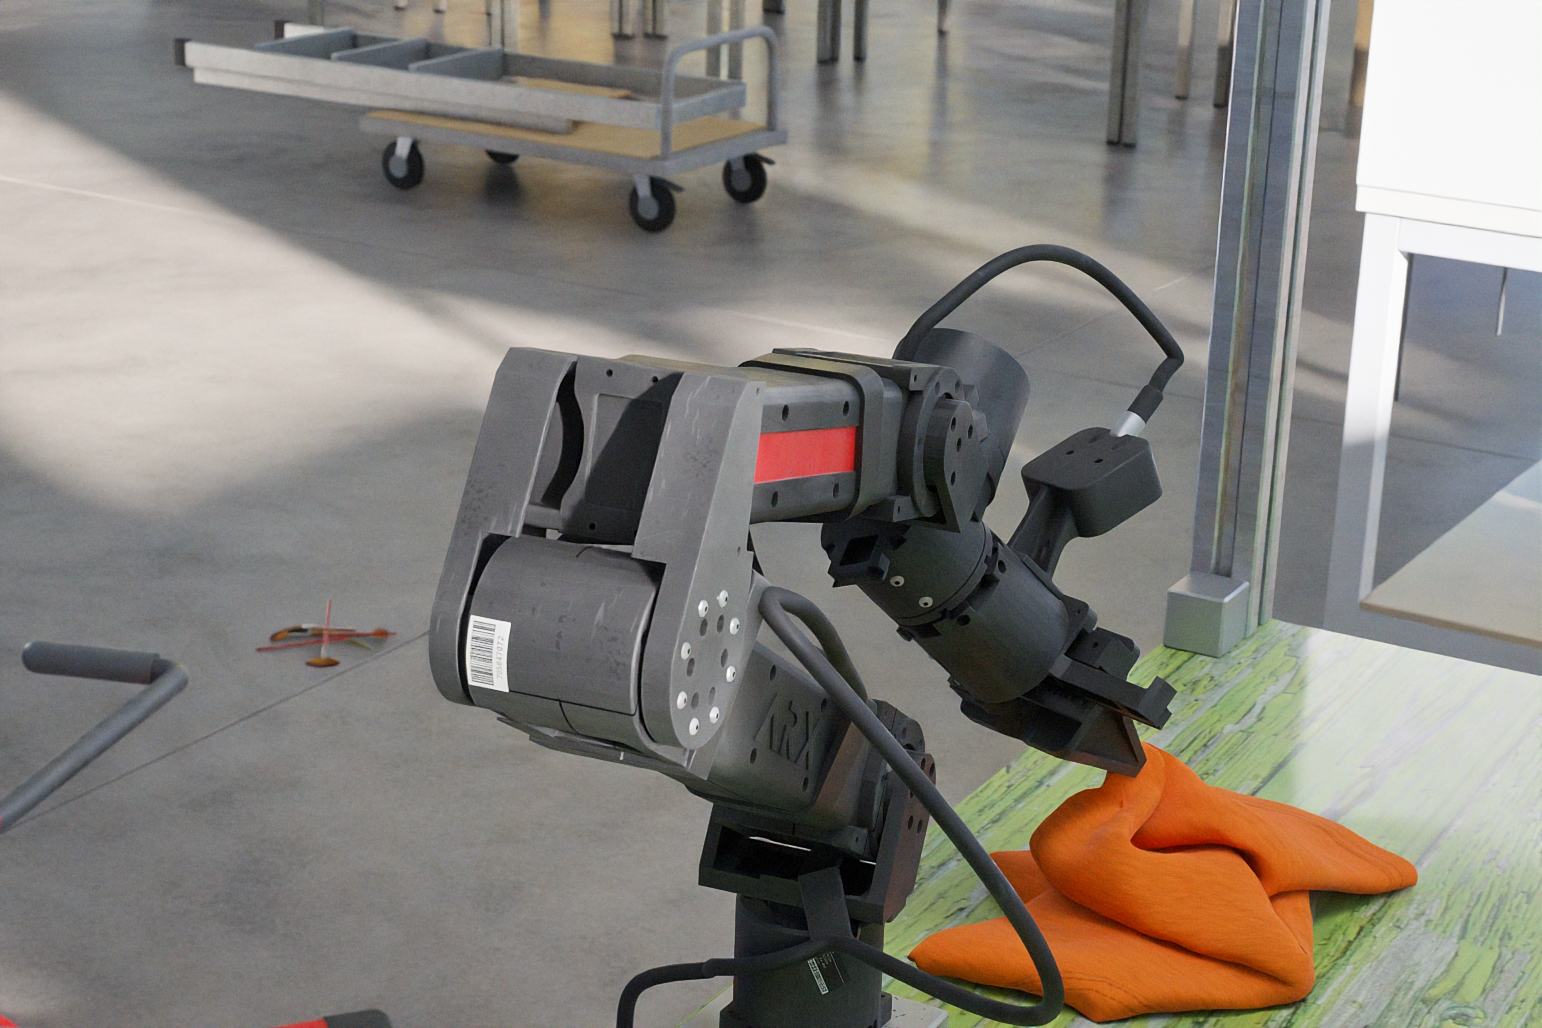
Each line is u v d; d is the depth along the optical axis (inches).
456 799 137.11
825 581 168.59
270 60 274.54
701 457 33.88
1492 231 132.59
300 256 243.66
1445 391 213.31
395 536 174.03
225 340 216.63
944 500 43.20
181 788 137.36
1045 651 46.55
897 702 150.71
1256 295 61.38
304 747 142.57
